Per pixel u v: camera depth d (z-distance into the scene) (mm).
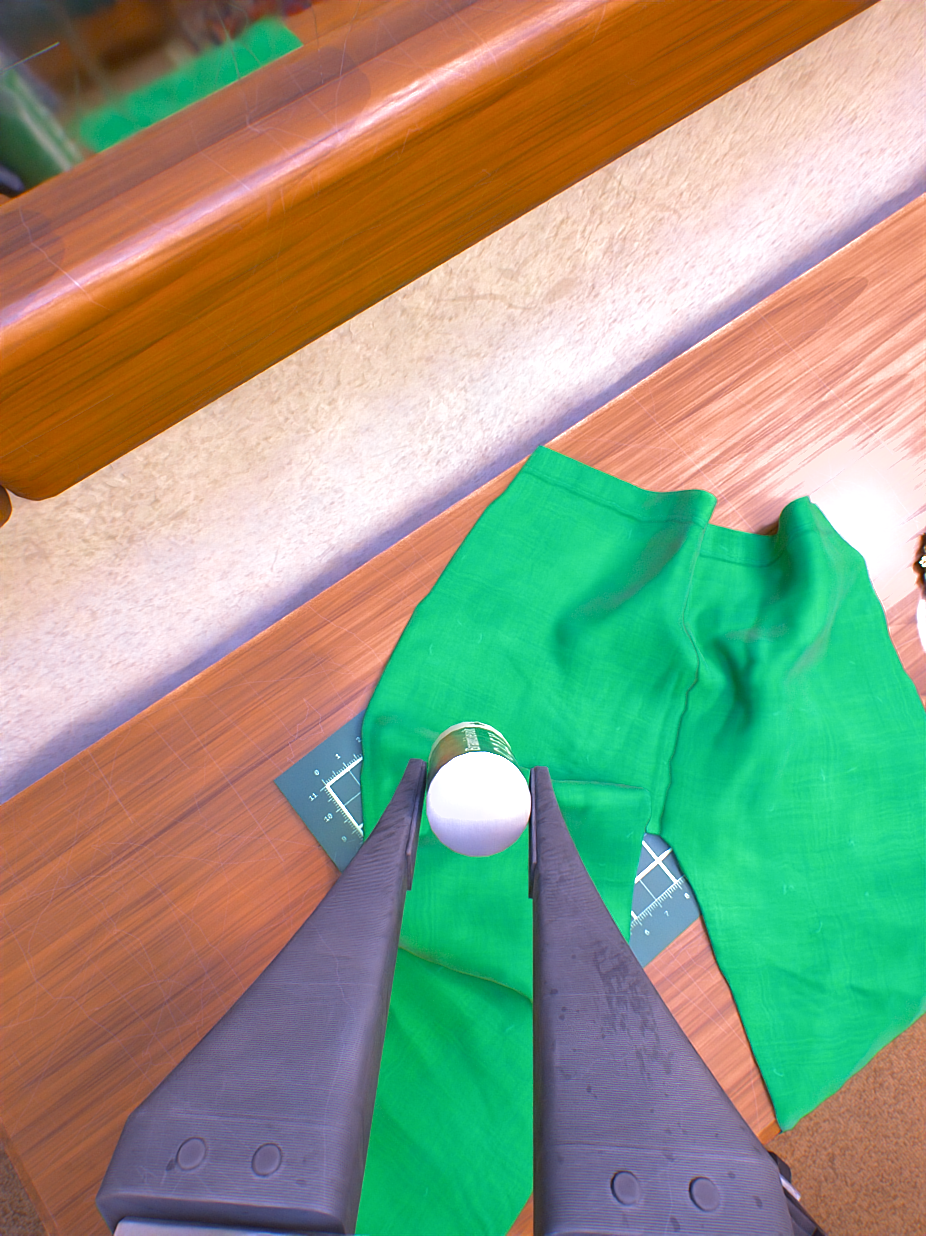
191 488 277
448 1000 337
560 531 402
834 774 368
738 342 437
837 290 446
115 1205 121
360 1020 145
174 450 253
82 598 294
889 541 409
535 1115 142
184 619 366
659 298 396
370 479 364
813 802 368
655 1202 120
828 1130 1143
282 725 379
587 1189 121
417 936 326
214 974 351
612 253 325
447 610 392
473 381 345
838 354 436
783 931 356
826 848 366
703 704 376
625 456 418
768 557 400
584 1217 118
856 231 506
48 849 363
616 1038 143
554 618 389
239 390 248
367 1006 147
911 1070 1165
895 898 356
